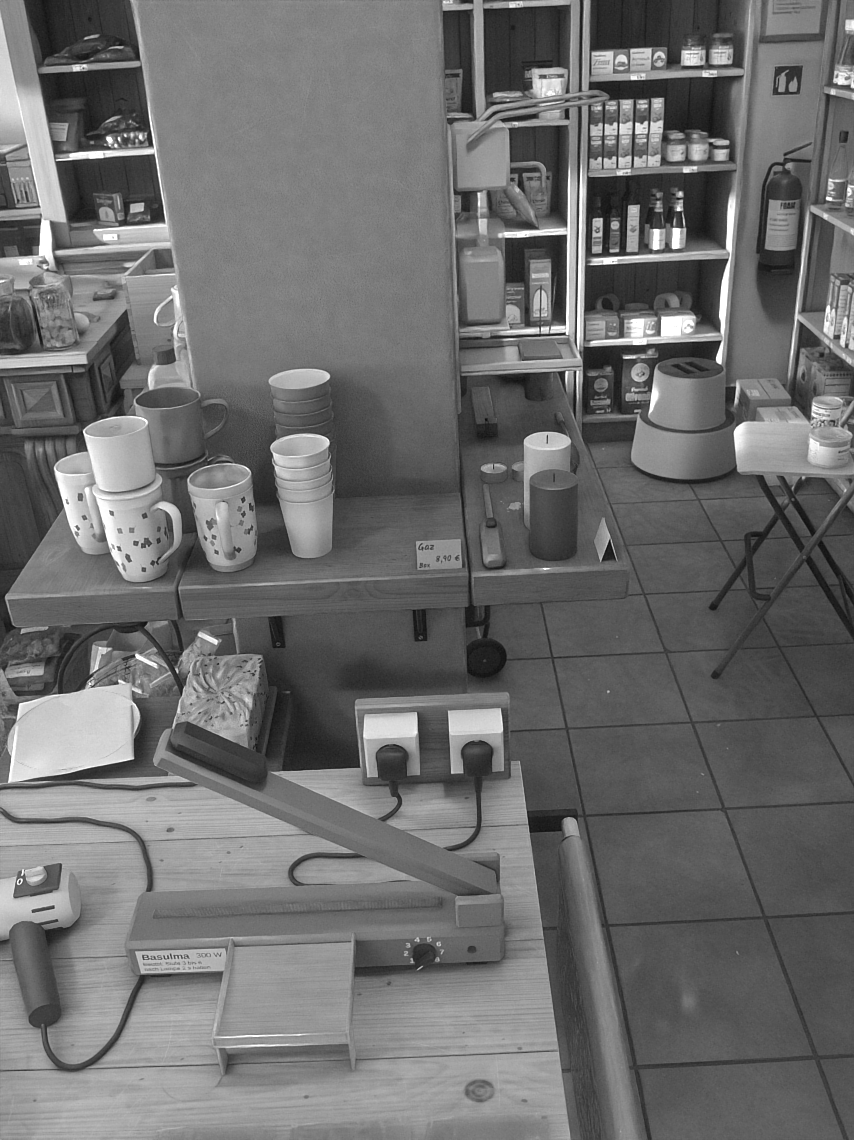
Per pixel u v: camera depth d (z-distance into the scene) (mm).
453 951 1090
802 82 4144
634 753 2657
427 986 1088
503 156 1386
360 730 1322
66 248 3982
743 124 3807
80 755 1466
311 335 1379
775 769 2576
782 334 4652
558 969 2084
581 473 1525
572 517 1279
